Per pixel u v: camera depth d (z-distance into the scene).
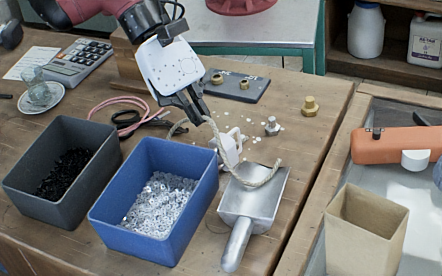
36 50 1.285
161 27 0.842
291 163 0.981
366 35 2.589
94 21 2.945
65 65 1.200
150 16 0.888
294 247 0.842
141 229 0.853
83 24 2.989
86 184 0.862
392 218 0.740
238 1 1.397
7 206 0.889
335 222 0.706
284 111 1.091
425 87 2.657
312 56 1.319
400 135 0.971
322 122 1.066
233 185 0.889
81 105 1.109
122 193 0.862
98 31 3.074
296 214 0.912
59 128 0.962
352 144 0.965
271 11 1.410
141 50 0.891
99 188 0.907
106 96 1.132
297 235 0.859
